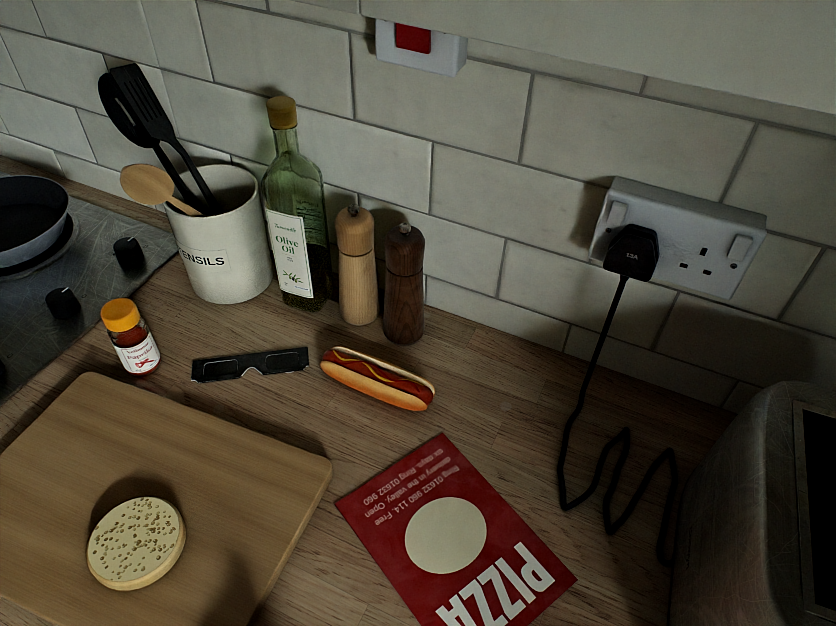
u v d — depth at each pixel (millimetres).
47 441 669
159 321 822
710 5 196
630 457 693
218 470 649
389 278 732
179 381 753
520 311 788
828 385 660
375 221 795
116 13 755
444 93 631
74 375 755
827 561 465
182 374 760
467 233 741
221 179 833
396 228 708
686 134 551
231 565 580
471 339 813
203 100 787
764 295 623
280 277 807
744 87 207
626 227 594
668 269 612
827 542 473
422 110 655
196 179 801
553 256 708
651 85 537
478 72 600
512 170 655
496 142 642
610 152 594
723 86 209
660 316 697
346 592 583
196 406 727
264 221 826
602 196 629
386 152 713
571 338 780
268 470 651
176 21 722
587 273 702
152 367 753
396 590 584
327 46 655
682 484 671
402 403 712
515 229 705
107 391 717
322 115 720
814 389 527
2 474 640
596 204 638
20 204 963
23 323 805
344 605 575
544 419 727
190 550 589
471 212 716
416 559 605
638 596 587
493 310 808
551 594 585
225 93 763
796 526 439
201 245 768
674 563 593
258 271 836
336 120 715
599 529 633
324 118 720
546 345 808
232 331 812
